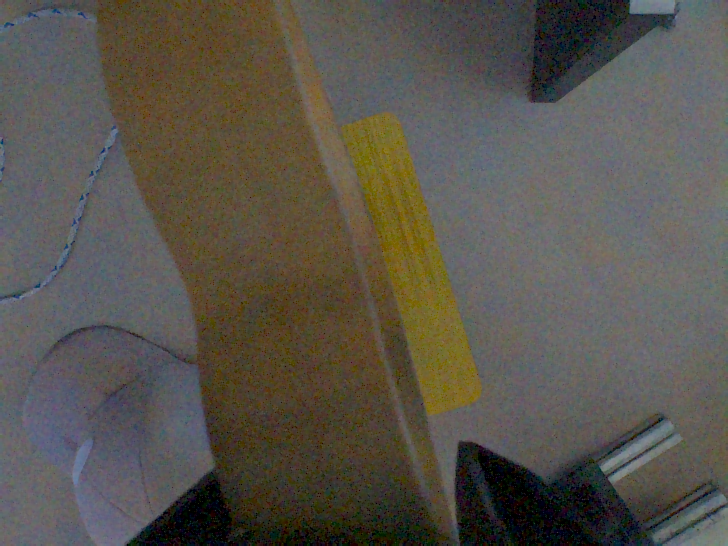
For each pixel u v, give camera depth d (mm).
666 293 487
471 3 476
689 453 499
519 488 104
